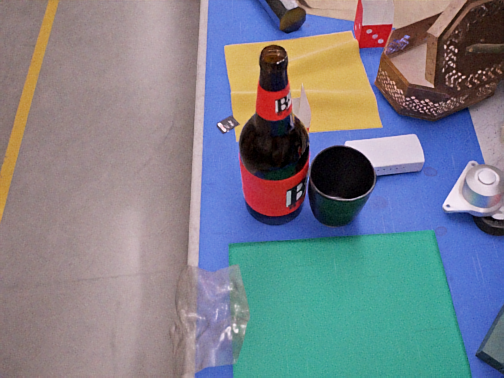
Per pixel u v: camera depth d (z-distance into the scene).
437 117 0.762
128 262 1.674
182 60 2.126
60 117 1.999
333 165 0.667
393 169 0.718
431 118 0.761
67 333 1.561
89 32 2.239
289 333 0.618
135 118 1.979
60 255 1.696
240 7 0.924
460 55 0.641
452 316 0.620
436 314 0.622
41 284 1.647
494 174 0.636
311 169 0.620
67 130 1.964
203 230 0.698
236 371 0.597
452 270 0.654
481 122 0.771
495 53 0.665
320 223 0.696
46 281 1.651
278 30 0.889
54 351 1.535
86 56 2.164
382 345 0.605
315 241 0.678
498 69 0.687
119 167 1.866
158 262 1.669
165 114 1.983
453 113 0.782
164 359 1.511
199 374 0.602
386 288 0.642
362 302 0.634
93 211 1.777
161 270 1.655
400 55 0.833
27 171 1.875
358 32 0.846
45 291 1.634
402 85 0.733
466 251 0.666
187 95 2.027
